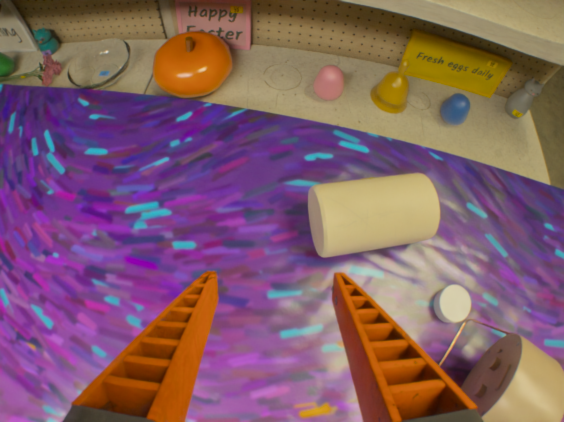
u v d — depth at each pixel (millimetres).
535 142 727
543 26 389
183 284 333
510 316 332
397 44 719
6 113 411
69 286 322
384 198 301
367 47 746
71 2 659
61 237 343
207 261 344
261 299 332
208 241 352
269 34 752
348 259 352
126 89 711
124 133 400
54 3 659
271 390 297
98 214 357
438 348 318
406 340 87
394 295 339
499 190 398
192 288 119
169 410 66
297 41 763
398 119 712
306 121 419
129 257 340
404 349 86
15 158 380
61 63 749
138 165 383
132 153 389
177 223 358
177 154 391
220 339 314
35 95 425
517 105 708
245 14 684
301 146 404
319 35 736
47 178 371
